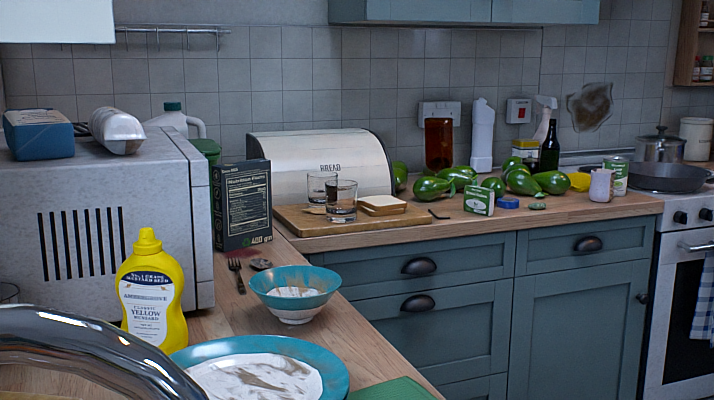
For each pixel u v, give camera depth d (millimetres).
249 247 1501
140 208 1045
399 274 1728
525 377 1957
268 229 1538
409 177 2285
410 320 1771
